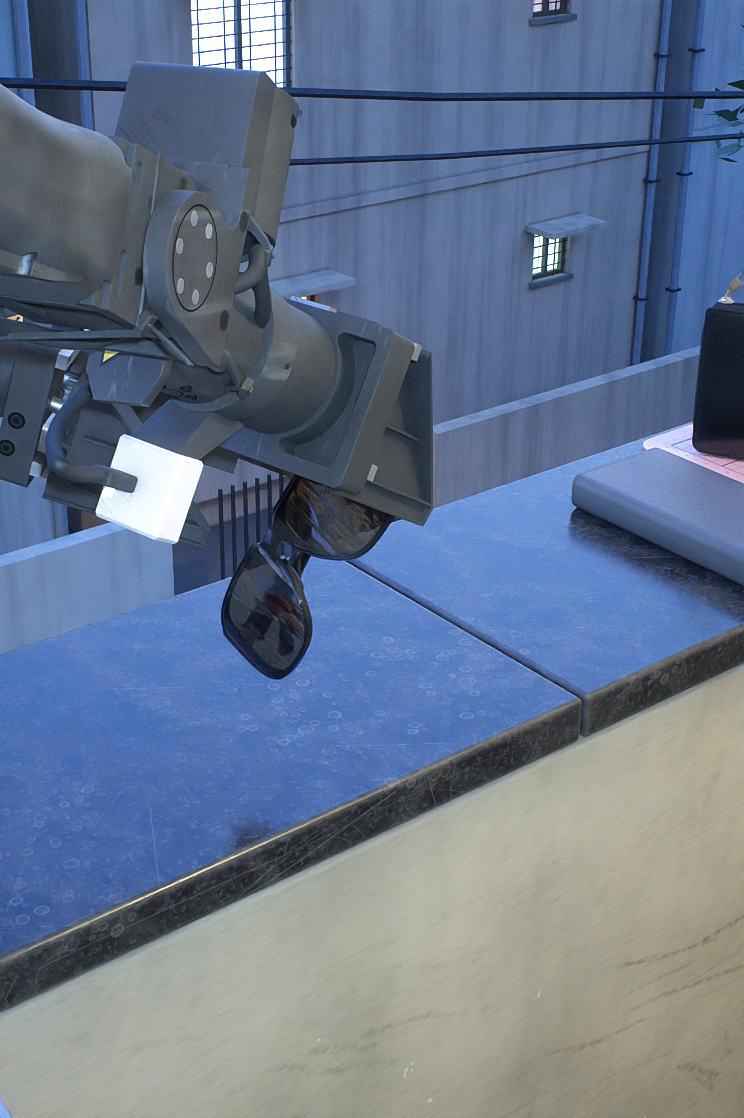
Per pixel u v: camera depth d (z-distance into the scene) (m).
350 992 0.941
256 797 0.856
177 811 0.844
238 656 0.985
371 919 0.929
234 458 0.867
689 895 1.141
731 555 1.065
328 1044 0.946
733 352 1.211
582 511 1.171
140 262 0.564
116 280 0.549
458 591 1.061
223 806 0.848
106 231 0.534
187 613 1.031
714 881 1.156
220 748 0.896
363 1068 0.976
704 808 1.112
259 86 0.639
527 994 1.058
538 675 0.969
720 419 1.237
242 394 0.664
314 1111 0.961
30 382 0.756
